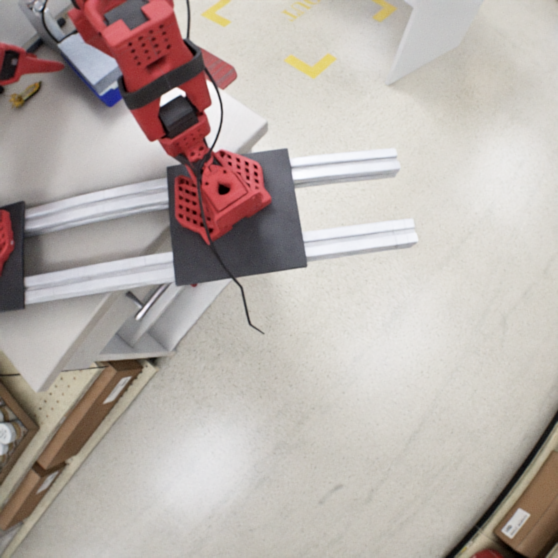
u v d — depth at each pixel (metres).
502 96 1.535
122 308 0.611
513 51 1.593
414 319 1.361
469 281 1.388
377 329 1.353
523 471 1.227
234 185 0.389
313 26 1.568
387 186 1.440
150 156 0.508
